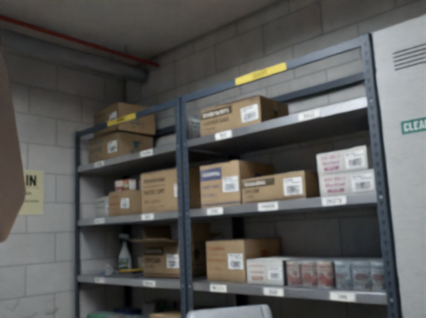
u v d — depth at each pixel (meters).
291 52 2.619
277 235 2.575
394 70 1.687
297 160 2.528
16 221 2.899
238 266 2.272
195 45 3.176
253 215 2.659
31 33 2.977
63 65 3.309
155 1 2.640
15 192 0.080
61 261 3.086
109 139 3.107
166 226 2.974
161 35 3.097
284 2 2.684
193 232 2.649
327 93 2.437
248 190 2.228
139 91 3.570
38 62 3.167
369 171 1.825
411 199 1.605
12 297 2.816
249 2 2.702
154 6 2.698
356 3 2.367
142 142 3.191
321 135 2.323
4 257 2.814
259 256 2.326
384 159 1.752
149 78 3.498
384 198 1.711
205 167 2.455
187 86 3.196
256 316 1.818
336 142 2.376
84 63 3.108
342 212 2.319
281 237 2.556
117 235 3.447
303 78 2.548
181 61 3.262
